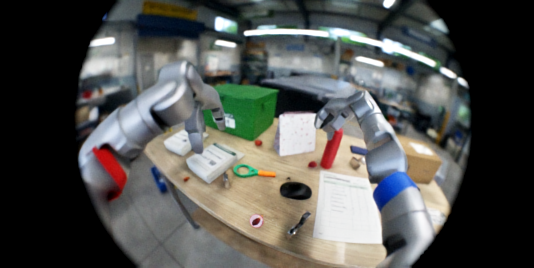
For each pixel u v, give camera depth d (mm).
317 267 545
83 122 553
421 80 3826
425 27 2448
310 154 610
